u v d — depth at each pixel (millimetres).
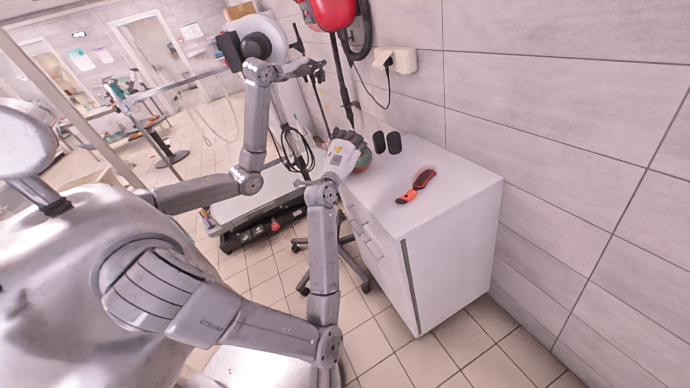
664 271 590
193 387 739
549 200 773
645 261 616
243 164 1044
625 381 819
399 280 971
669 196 524
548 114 664
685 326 602
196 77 1636
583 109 590
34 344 407
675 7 414
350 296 1518
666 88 462
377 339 1298
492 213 961
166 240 536
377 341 1290
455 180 932
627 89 509
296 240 1828
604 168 606
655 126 496
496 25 682
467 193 866
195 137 4788
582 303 833
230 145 4005
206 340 474
